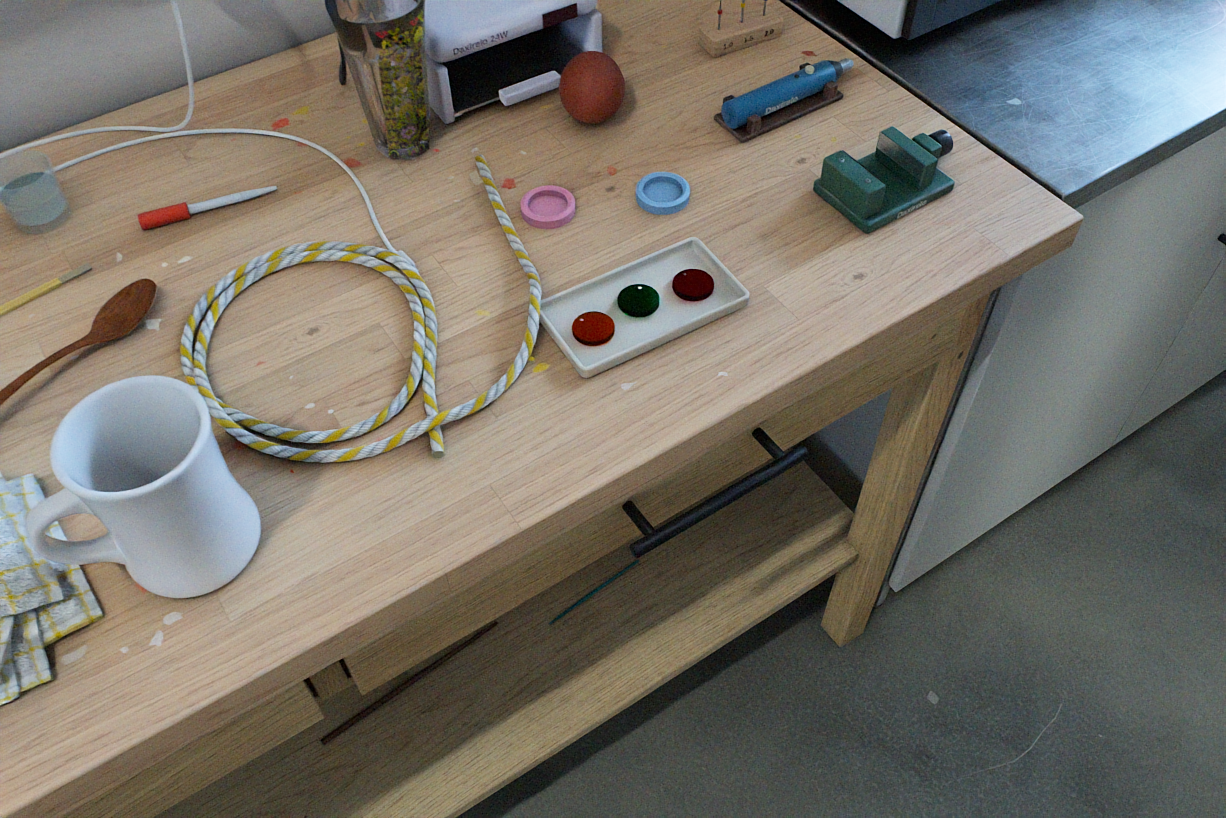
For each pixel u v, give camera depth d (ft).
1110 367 4.435
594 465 2.410
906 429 3.680
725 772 4.606
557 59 3.333
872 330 2.656
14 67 3.028
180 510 2.002
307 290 2.766
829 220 2.910
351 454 2.402
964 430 3.914
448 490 2.372
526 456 2.428
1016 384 3.904
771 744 4.680
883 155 2.971
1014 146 3.101
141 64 3.233
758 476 2.747
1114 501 5.446
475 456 2.429
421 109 2.983
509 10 3.074
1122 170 3.075
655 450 2.434
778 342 2.634
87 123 3.224
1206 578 5.162
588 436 2.461
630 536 2.854
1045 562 5.230
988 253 2.823
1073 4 3.569
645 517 2.829
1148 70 3.331
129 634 2.161
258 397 2.545
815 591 5.147
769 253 2.832
